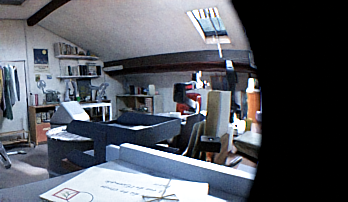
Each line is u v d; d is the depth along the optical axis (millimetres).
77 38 4213
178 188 171
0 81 3596
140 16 2533
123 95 4841
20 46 4146
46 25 4131
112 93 5060
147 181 209
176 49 2779
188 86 1010
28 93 4290
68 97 3886
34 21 3876
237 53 1478
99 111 4648
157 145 651
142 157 304
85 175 259
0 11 3542
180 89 1005
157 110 4029
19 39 4125
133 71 4192
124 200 181
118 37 3463
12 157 3429
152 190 185
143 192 186
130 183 214
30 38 4201
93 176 253
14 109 4223
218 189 155
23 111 4289
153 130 486
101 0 2622
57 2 2990
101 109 4574
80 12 3192
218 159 376
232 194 124
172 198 157
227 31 1383
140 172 280
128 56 4003
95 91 4861
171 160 246
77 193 214
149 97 4069
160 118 630
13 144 4267
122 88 5180
